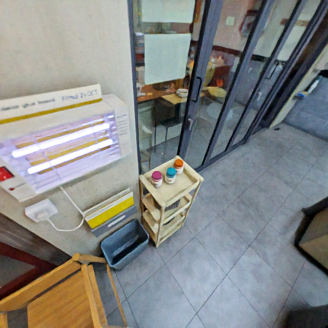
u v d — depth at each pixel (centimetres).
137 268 134.8
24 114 40.0
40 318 76.5
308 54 229.4
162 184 102.9
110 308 116.3
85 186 75.2
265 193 200.1
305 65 236.1
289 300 125.9
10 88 38.5
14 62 36.3
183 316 115.5
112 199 90.5
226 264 140.8
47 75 41.2
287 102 276.5
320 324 89.9
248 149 263.8
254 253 148.7
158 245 149.1
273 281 134.1
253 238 158.7
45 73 40.7
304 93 267.3
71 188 70.4
